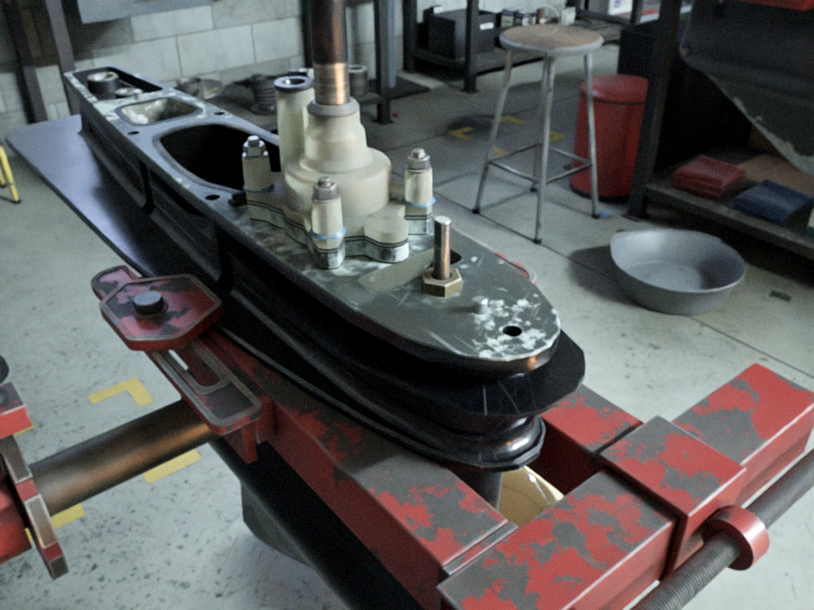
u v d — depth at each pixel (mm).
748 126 3142
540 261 2578
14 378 2047
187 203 612
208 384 552
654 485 429
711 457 448
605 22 5042
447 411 440
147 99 763
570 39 2483
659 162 3127
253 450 594
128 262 646
